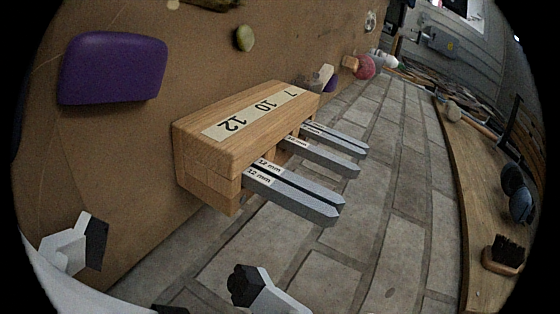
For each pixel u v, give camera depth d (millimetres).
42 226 75
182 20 127
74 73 68
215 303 178
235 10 164
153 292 170
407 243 263
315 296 199
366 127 512
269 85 253
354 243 257
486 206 321
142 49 96
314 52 352
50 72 60
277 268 220
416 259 243
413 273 226
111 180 130
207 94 187
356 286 211
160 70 117
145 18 102
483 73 2206
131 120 130
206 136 156
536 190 524
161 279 183
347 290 207
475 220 285
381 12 807
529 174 608
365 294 204
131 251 168
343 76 603
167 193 192
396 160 422
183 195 214
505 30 1438
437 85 1154
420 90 1037
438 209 325
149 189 169
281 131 198
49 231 82
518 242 235
